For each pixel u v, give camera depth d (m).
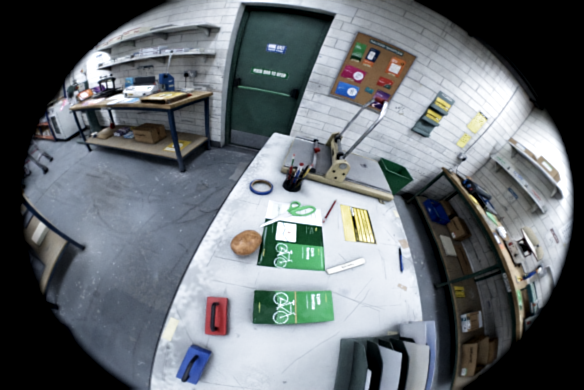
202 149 2.004
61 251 0.525
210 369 0.221
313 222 0.622
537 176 0.810
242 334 0.311
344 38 0.905
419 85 1.131
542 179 0.739
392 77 1.134
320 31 0.950
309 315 0.362
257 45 1.116
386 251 0.609
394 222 0.747
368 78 1.198
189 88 1.285
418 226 2.031
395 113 1.451
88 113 1.269
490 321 0.844
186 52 0.874
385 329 0.384
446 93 1.101
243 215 0.564
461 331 0.825
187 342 0.256
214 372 0.218
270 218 0.585
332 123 1.684
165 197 1.360
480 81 0.819
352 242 0.600
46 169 0.868
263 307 0.353
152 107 0.966
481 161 1.610
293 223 0.595
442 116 1.322
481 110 1.083
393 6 0.479
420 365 0.183
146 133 1.404
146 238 1.053
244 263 0.449
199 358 0.218
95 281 0.665
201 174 1.685
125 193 1.240
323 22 0.857
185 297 0.336
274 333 0.332
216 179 1.691
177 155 1.439
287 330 0.344
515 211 1.098
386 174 1.757
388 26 0.702
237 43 1.066
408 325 0.350
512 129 1.054
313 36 1.006
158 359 0.193
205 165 1.801
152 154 1.447
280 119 1.865
